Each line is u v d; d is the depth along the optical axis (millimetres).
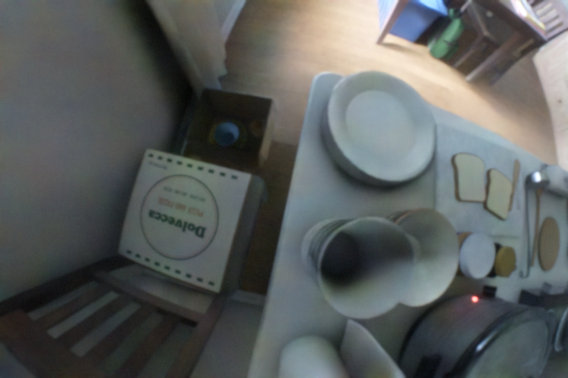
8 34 185
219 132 1173
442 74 1292
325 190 418
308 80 1257
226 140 1185
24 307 256
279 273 396
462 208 404
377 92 399
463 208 404
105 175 643
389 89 396
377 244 232
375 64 1285
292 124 1215
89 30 391
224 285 661
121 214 769
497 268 291
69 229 505
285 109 1228
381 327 380
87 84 464
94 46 433
